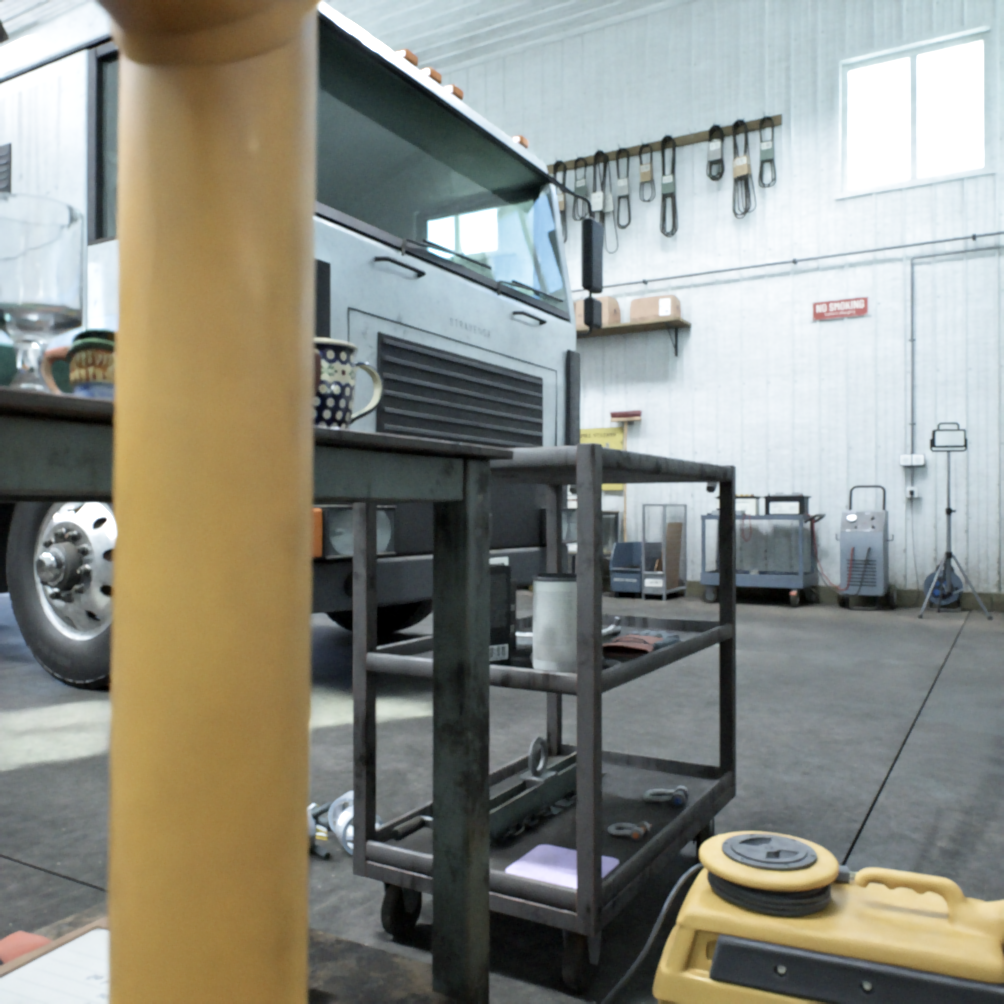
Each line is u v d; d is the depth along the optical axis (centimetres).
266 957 35.1
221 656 34.1
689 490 841.4
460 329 416.9
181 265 34.1
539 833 173.0
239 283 34.6
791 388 793.1
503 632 162.8
